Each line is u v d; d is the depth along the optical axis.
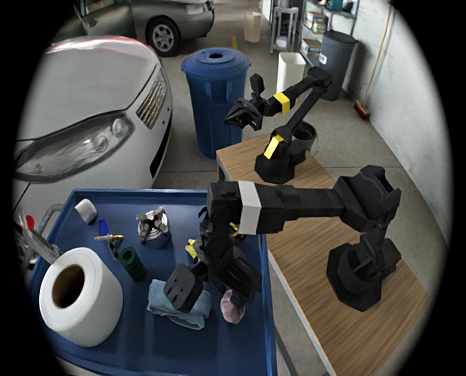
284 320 1.147
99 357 0.371
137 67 1.345
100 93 1.073
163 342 0.397
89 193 0.626
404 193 1.732
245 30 4.515
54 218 0.934
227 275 0.329
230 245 0.329
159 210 0.535
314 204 0.332
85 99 1.014
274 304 1.203
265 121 2.428
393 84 2.006
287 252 0.733
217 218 0.282
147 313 0.431
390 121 2.111
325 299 0.631
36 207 0.854
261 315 0.431
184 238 0.546
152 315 0.429
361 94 2.614
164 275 0.485
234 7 7.995
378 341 0.543
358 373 0.498
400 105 1.935
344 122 2.441
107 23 2.947
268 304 0.424
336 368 0.512
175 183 1.812
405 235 1.464
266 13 6.464
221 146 1.884
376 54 2.227
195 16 3.577
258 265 0.500
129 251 0.436
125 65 1.320
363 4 2.310
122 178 1.097
